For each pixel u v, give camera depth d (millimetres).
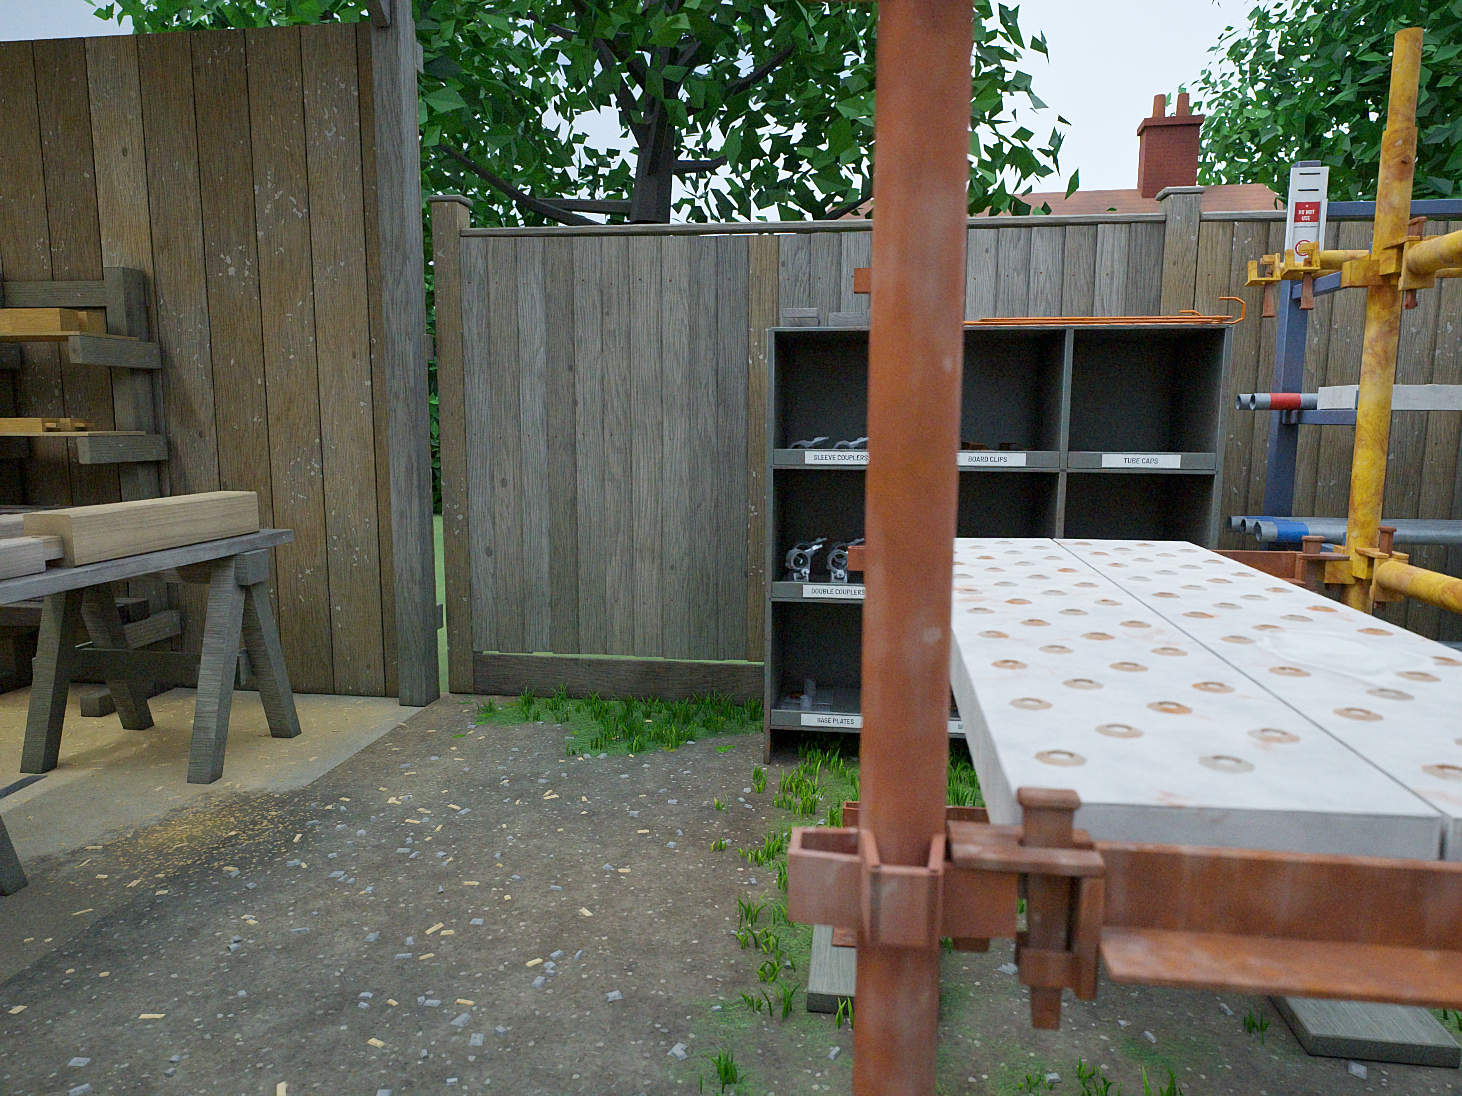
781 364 2954
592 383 3394
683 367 3345
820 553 3232
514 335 3413
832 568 2890
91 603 2987
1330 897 519
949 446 505
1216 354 2629
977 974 1818
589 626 3512
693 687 3487
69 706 3435
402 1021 1668
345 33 3266
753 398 3320
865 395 3144
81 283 3497
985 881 529
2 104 3469
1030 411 3080
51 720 2822
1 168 3502
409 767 2863
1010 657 891
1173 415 2994
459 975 1805
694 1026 1660
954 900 531
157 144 3409
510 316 3405
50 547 2259
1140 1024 1671
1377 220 1610
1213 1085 1519
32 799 2611
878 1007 545
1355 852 543
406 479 3340
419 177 3307
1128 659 878
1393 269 1567
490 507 3509
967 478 3134
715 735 3161
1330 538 2676
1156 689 782
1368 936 519
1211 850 529
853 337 2919
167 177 3420
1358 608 1677
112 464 3598
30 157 3481
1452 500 3067
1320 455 3096
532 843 2361
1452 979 488
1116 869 533
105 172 3449
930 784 526
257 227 3399
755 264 3260
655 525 3433
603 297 3344
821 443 3004
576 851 2319
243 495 2905
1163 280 3093
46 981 1780
